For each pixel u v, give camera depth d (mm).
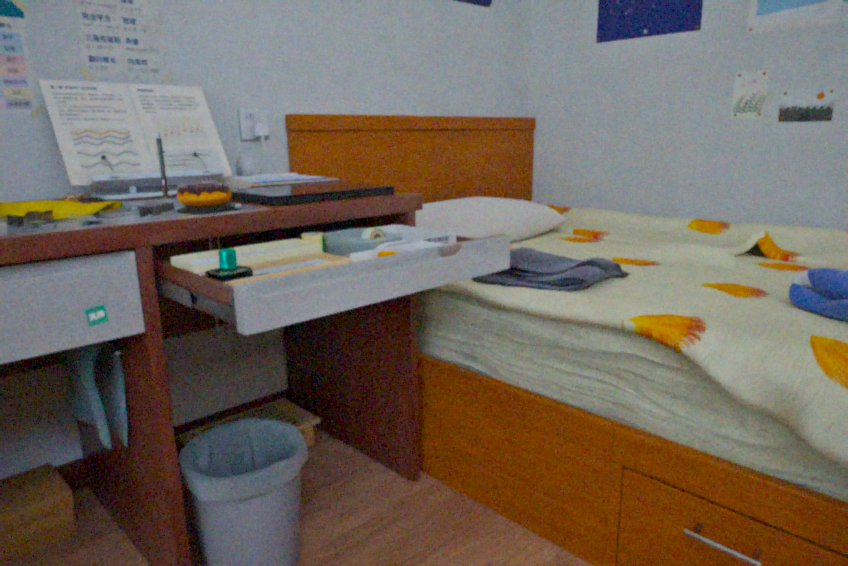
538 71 2554
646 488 1148
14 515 1296
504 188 2522
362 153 1977
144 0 1497
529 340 1331
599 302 1240
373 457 1691
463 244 1108
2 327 884
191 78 1609
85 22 1417
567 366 1276
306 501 1510
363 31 1966
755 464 1026
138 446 1187
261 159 1762
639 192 2331
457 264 1105
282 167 1843
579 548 1291
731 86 2033
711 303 1230
